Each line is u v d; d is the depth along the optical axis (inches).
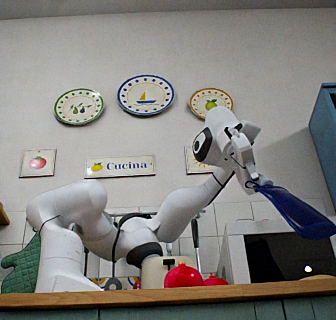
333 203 71.57
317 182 75.24
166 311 38.44
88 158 78.47
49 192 51.61
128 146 80.50
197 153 54.87
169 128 83.00
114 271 62.96
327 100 72.52
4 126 83.86
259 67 93.09
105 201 50.63
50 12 104.19
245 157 47.12
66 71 93.04
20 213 71.75
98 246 54.99
